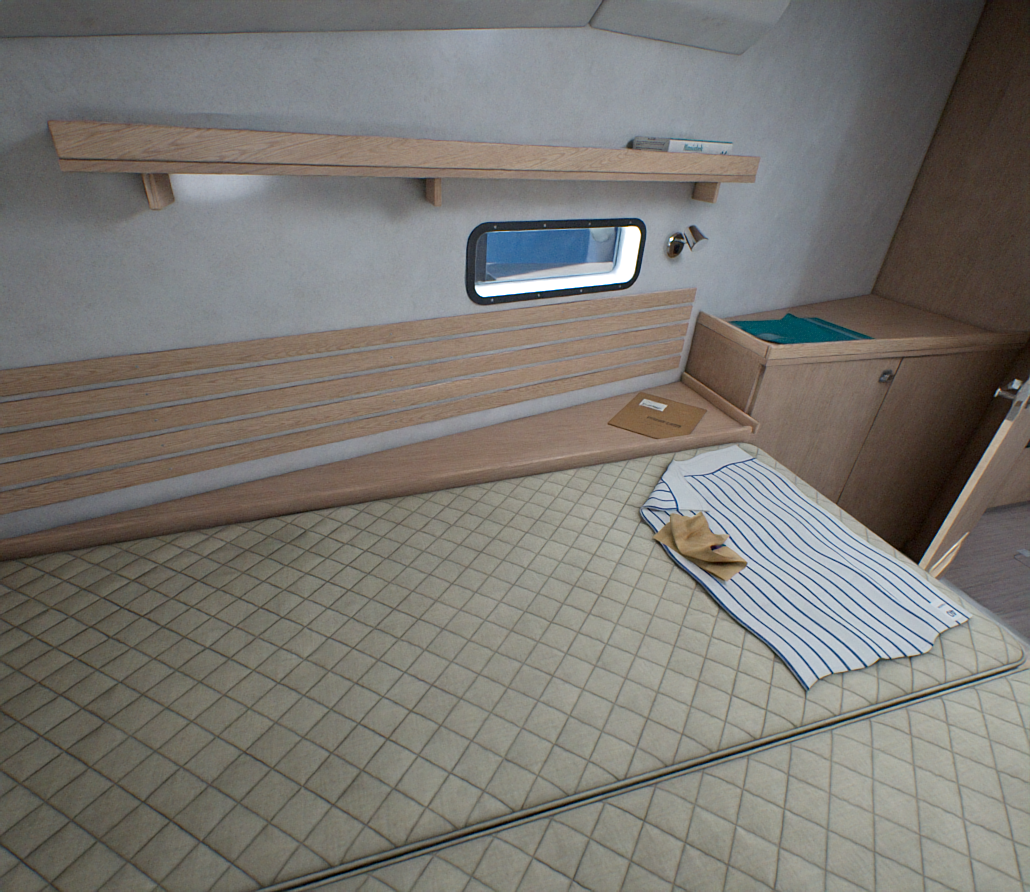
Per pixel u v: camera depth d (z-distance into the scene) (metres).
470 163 1.000
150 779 0.652
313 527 1.079
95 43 0.785
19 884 0.559
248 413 1.141
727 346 1.644
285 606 0.897
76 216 0.861
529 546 1.063
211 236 0.968
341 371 1.206
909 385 1.732
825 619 0.925
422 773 0.678
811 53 1.504
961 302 1.959
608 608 0.934
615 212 1.405
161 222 0.921
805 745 0.743
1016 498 2.574
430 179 1.060
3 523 1.005
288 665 0.800
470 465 1.326
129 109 0.836
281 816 0.628
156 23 0.783
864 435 1.793
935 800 0.687
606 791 0.696
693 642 0.879
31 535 0.977
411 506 1.154
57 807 0.623
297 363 1.146
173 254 0.951
